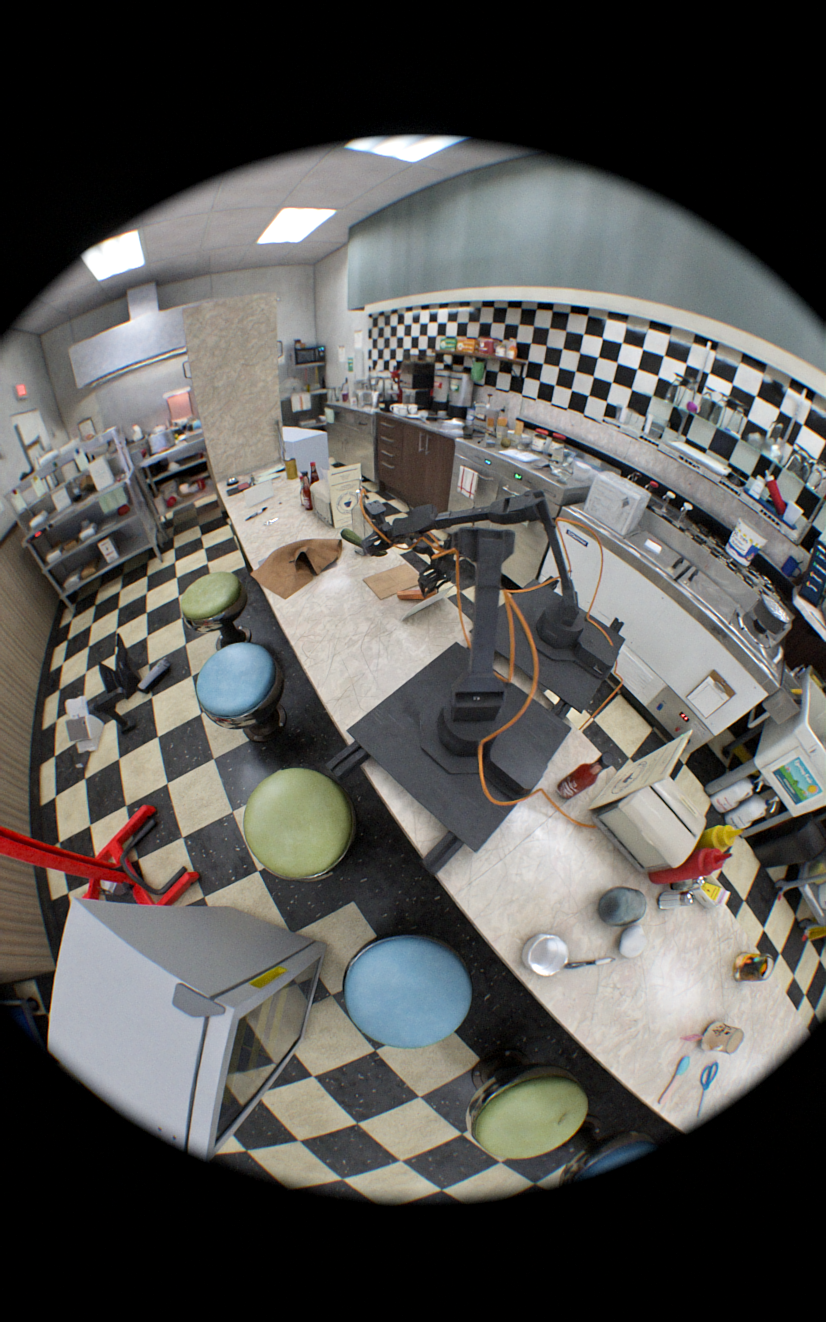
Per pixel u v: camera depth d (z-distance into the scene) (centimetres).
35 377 109.1
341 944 100.4
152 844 112.4
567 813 66.2
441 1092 59.6
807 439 58.9
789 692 89.9
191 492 257.8
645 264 53.1
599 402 147.9
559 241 69.8
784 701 87.8
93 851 101.7
